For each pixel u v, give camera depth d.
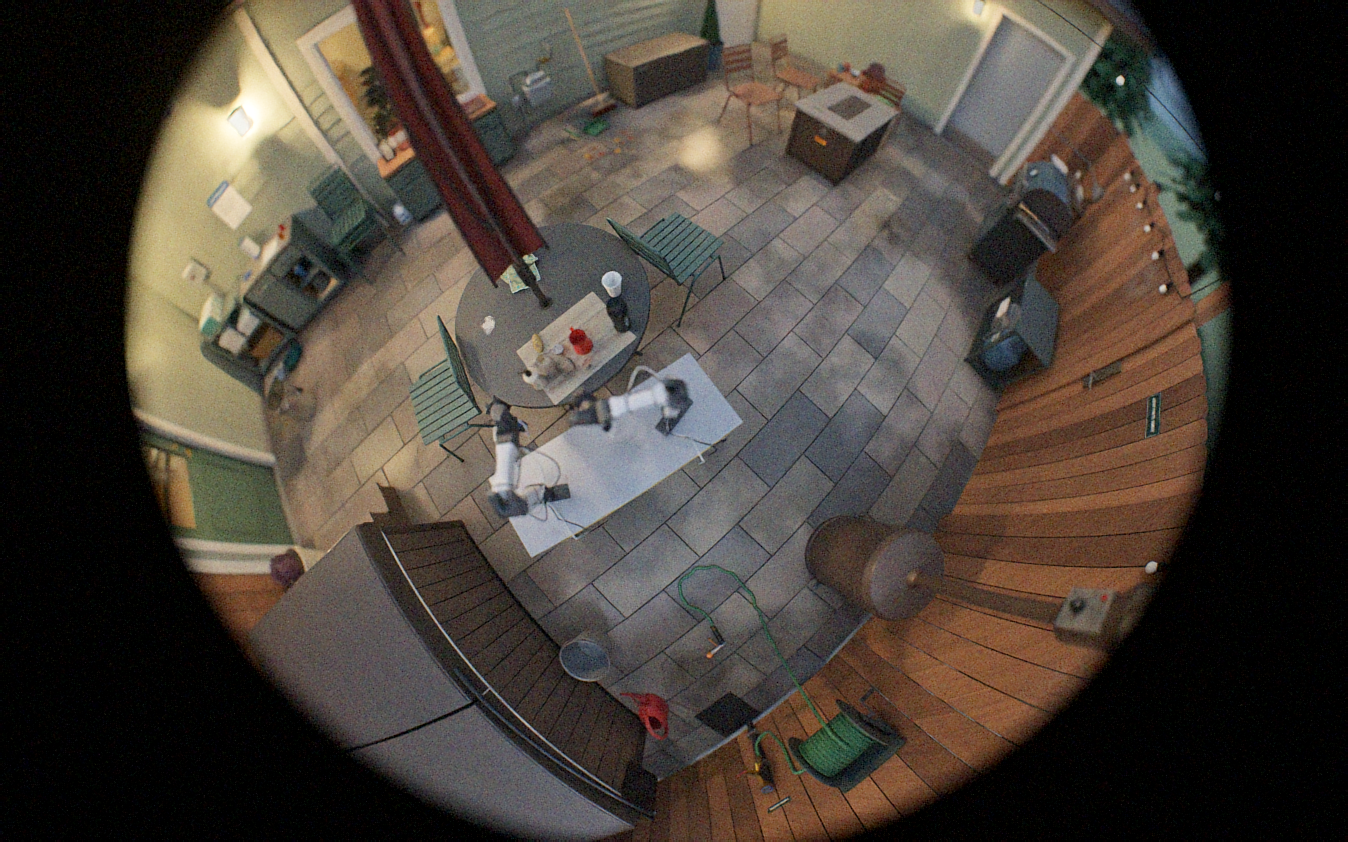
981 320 2.411
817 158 3.007
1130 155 1.271
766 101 2.974
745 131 3.425
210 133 0.824
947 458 1.921
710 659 1.420
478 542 1.709
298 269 2.054
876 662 1.069
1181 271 0.579
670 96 3.771
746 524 1.816
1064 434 1.157
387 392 2.126
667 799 0.706
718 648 1.435
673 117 3.539
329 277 2.447
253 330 1.784
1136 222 1.098
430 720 0.549
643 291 1.686
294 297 2.057
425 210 2.811
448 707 0.607
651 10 3.269
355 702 0.472
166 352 0.800
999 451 1.669
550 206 2.917
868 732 0.548
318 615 0.666
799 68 4.318
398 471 1.867
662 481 1.939
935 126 3.650
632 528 1.808
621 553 1.737
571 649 1.357
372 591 0.805
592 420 1.089
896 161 3.322
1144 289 0.892
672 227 2.206
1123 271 1.154
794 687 1.288
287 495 1.611
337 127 1.858
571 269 1.746
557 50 2.978
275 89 1.162
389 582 0.862
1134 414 0.699
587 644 1.450
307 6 0.934
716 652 1.425
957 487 1.818
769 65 4.305
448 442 1.993
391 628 0.742
